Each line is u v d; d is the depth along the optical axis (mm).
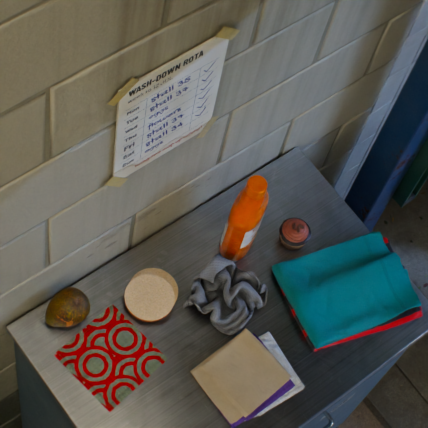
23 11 1293
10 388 2458
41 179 1689
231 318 2140
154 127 1791
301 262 2218
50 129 1581
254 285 2185
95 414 2039
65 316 2051
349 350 2170
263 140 2216
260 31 1776
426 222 3331
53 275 2058
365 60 2229
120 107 1648
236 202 2082
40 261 1959
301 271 2209
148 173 1957
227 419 2065
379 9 2045
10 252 1840
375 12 2044
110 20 1438
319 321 2154
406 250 3277
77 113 1590
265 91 2017
